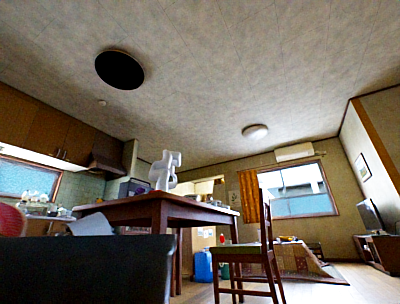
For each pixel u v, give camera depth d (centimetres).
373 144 252.4
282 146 433.9
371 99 273.0
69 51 198.9
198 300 156.7
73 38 186.4
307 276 216.1
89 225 29.8
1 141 218.6
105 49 198.4
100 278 20.5
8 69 216.3
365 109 272.1
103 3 160.0
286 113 315.9
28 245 17.3
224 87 255.4
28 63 210.2
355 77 247.9
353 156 338.2
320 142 409.3
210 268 227.2
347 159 373.5
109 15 168.7
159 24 177.4
